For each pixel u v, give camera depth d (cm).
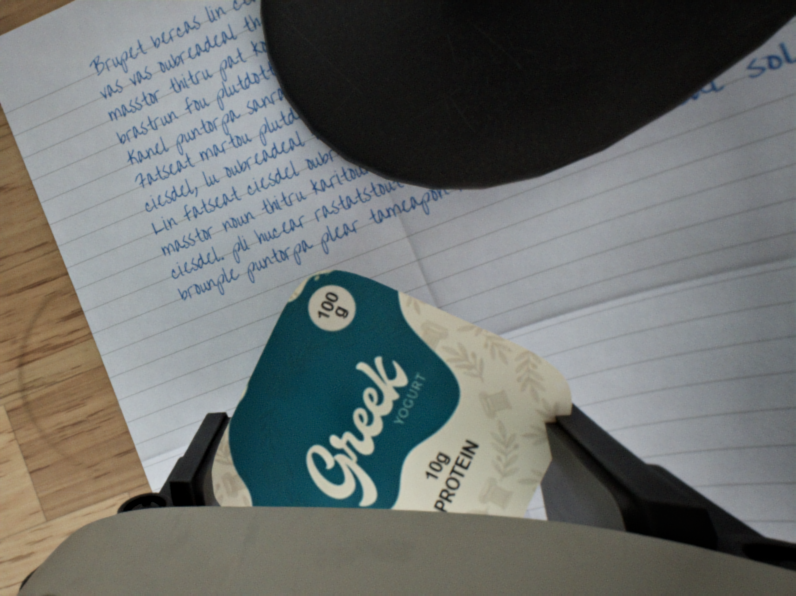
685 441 16.6
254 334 17.8
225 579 6.9
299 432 12.5
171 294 18.1
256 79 17.6
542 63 15.5
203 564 7.2
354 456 12.5
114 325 18.3
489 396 12.3
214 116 17.8
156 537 8.0
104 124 18.2
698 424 16.6
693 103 16.4
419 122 16.0
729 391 16.5
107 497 18.6
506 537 6.9
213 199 17.9
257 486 12.6
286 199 17.6
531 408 12.2
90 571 7.6
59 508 18.8
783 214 16.3
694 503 9.4
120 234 18.2
